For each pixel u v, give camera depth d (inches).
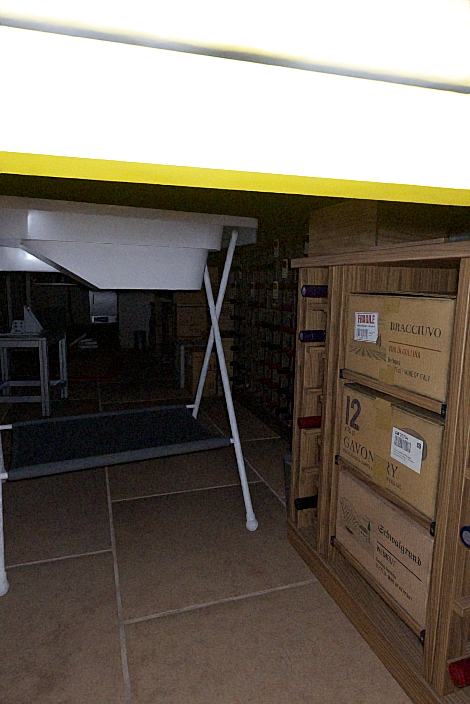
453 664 27.45
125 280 52.48
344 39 4.22
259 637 38.72
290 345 89.68
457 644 30.03
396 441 34.31
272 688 33.85
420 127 5.09
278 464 75.98
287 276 82.71
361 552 39.53
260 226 93.71
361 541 39.47
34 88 4.08
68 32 4.18
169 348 171.78
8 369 111.59
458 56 4.50
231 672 35.19
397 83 5.12
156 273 53.69
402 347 33.34
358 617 39.29
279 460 77.71
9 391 112.20
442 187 5.36
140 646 37.57
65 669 35.19
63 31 4.17
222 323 142.32
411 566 33.28
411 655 33.76
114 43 4.22
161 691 33.48
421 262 33.24
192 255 54.70
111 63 4.20
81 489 65.63
